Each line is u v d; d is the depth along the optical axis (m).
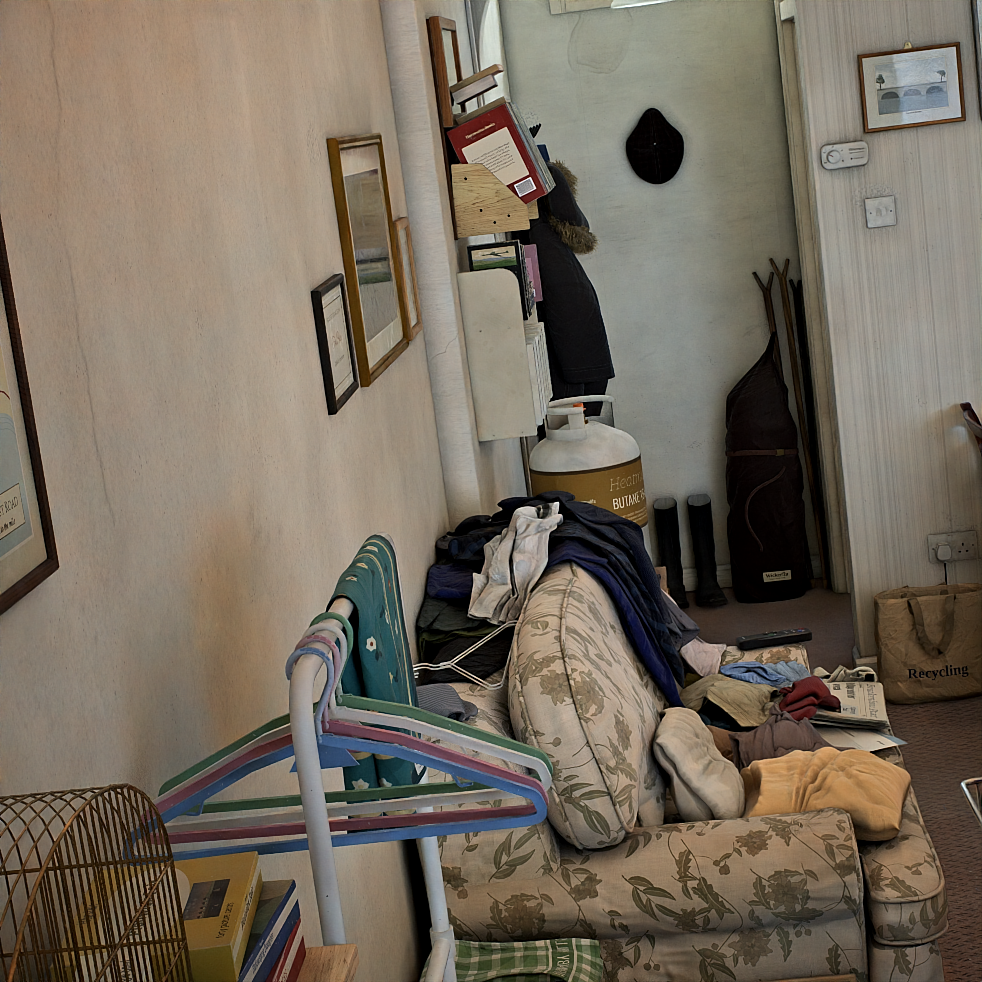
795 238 7.561
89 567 2.022
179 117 2.615
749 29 7.425
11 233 1.896
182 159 2.606
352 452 3.658
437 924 2.576
